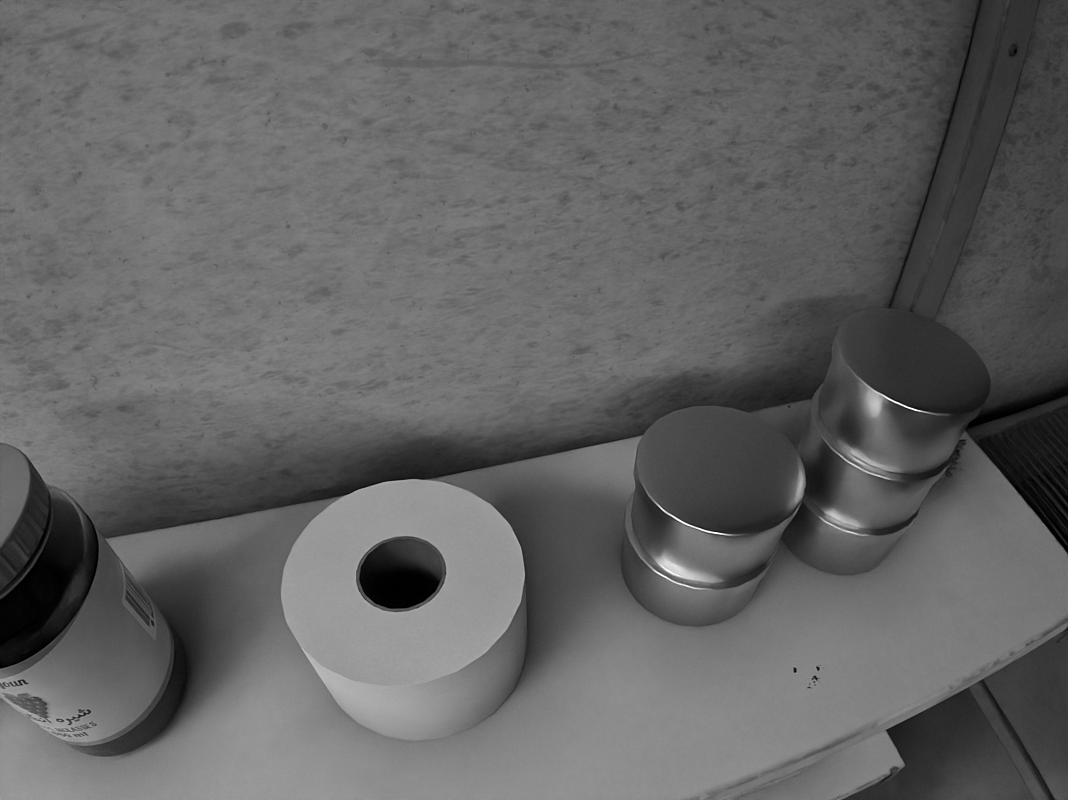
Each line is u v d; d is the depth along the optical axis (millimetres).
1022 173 415
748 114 333
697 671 318
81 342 308
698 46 301
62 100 230
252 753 279
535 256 358
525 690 311
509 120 303
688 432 320
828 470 323
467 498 316
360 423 401
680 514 284
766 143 348
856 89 338
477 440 439
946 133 374
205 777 267
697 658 323
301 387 371
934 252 409
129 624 254
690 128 331
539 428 448
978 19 316
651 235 370
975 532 376
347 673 248
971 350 299
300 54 255
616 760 284
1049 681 430
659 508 289
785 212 384
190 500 402
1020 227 454
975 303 499
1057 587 340
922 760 612
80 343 308
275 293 327
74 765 260
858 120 352
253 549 369
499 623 267
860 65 328
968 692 541
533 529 385
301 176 292
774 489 293
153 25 226
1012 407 643
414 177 309
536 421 442
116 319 307
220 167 276
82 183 257
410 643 259
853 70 329
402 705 259
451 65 278
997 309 515
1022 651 320
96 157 252
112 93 237
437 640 260
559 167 327
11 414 319
